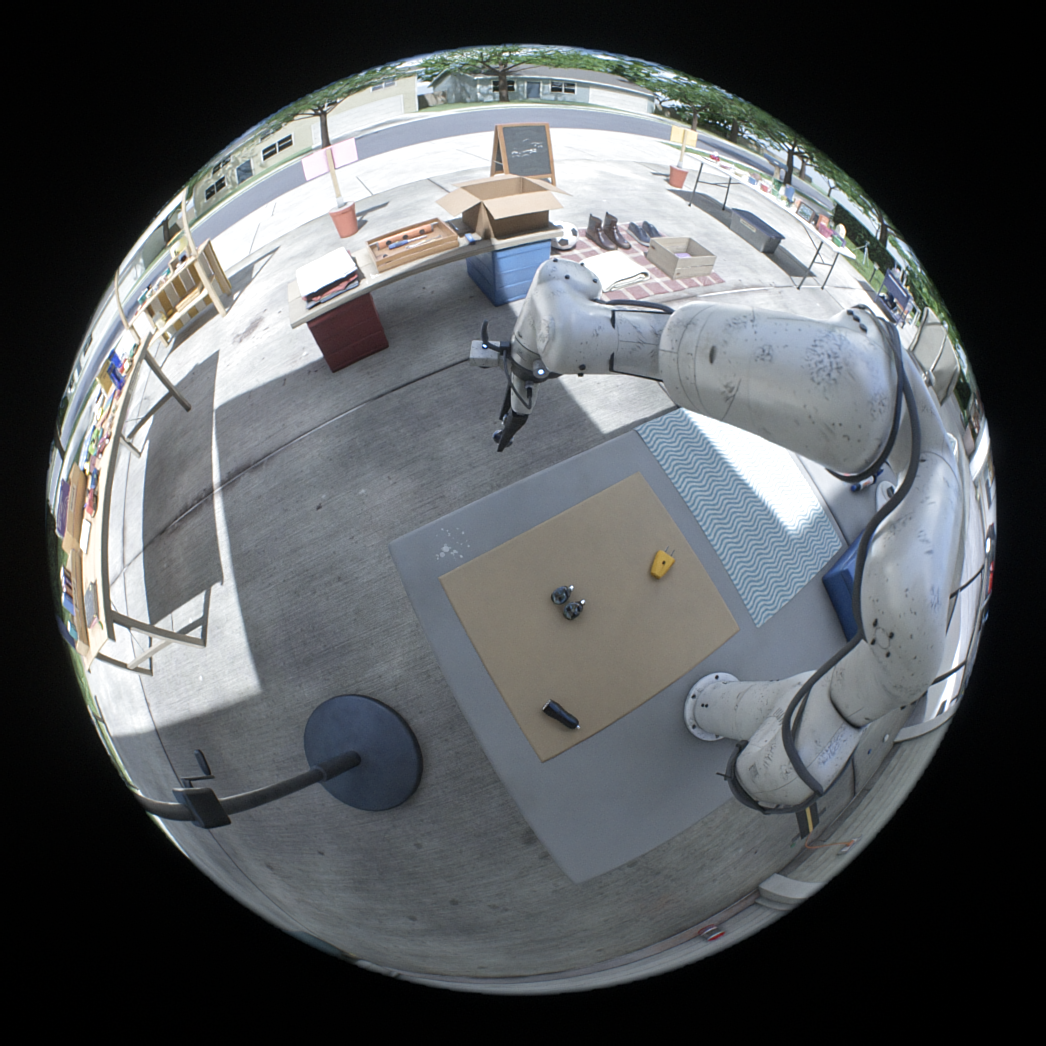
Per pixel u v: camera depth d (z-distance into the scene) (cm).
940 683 82.6
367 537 145.8
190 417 172.9
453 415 165.5
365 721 115.4
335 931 64.0
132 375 97.7
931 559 9.6
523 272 176.6
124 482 158.5
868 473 13.4
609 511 69.9
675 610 63.5
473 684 59.4
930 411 12.0
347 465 157.2
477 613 63.5
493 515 69.7
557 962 66.9
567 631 62.4
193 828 75.8
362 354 176.6
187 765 100.1
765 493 71.5
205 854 62.0
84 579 59.9
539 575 65.8
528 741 55.9
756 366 16.7
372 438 161.9
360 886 89.8
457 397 169.1
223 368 186.1
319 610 135.1
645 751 54.8
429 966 56.8
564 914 88.0
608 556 66.9
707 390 20.9
